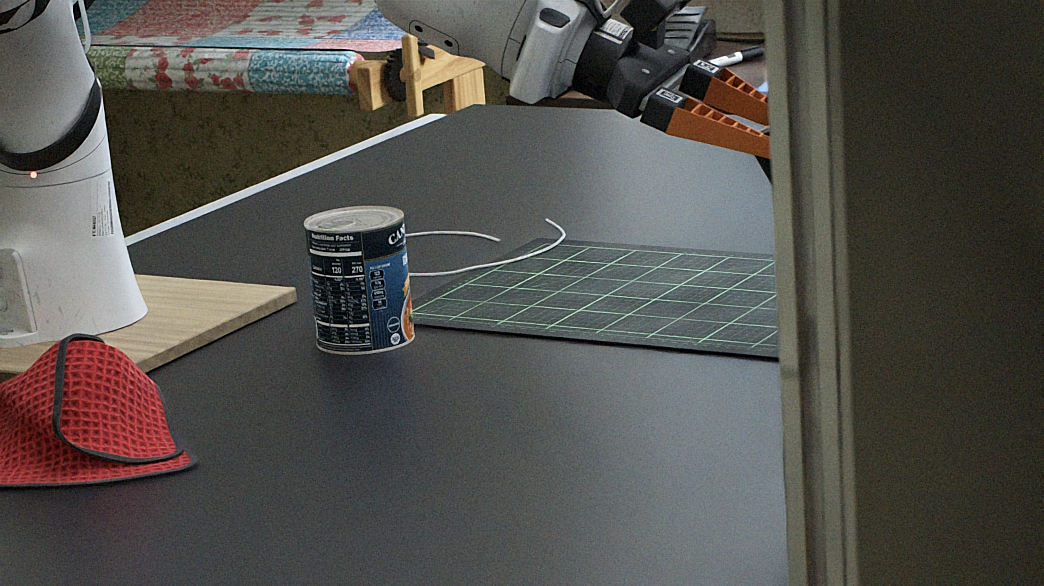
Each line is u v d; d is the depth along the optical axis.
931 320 1.299
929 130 1.268
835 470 1.251
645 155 3.040
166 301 2.576
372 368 2.362
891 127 1.231
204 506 2.064
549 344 2.383
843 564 1.266
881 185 1.230
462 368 2.339
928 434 1.314
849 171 1.199
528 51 2.091
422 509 2.015
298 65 4.119
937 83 1.269
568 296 2.512
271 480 2.107
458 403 2.247
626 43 2.132
